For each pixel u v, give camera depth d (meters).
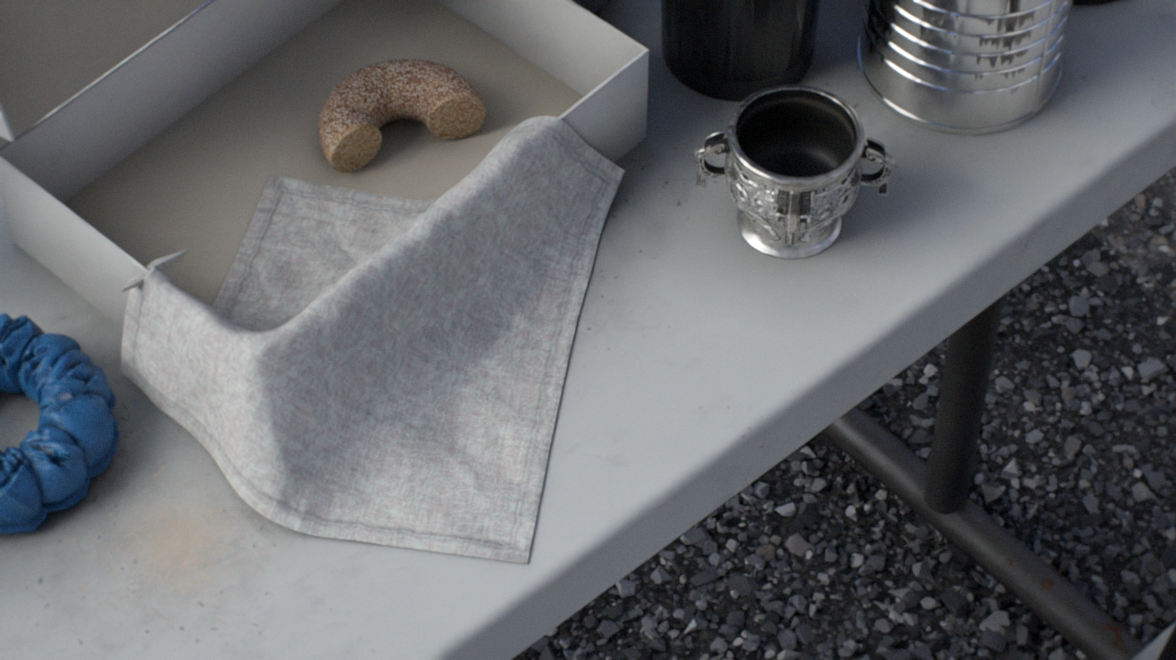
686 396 1.295
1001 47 1.357
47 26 1.305
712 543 2.149
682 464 1.270
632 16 1.453
